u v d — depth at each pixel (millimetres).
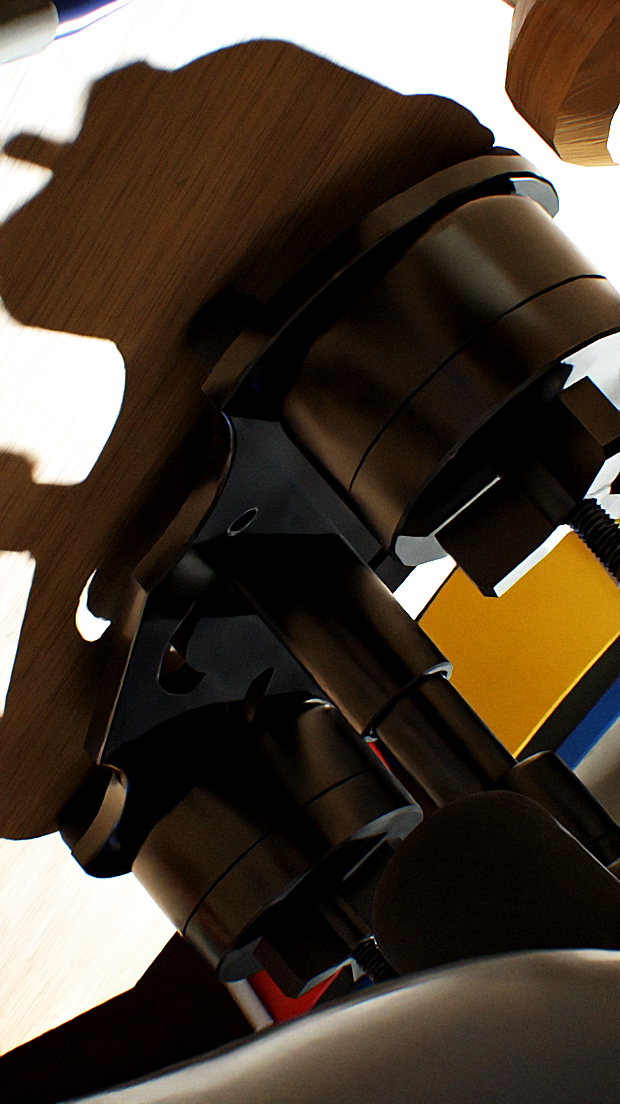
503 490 469
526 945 472
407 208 461
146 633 524
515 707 2344
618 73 391
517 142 503
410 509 458
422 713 536
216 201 444
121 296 447
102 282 439
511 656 2343
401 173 481
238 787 596
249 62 416
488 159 473
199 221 445
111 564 529
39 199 406
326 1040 127
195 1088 124
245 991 2619
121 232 431
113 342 458
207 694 573
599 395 457
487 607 2359
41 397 456
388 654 538
